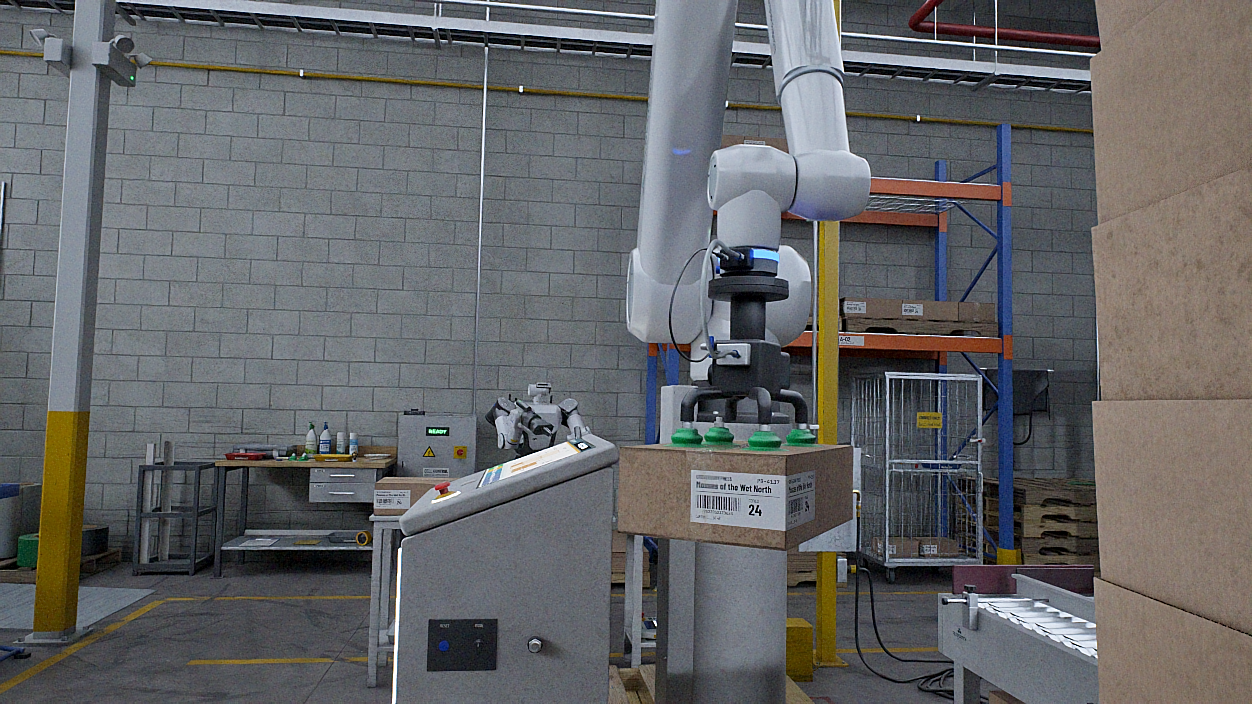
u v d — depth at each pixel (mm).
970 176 7582
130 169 6608
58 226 6514
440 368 6840
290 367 6680
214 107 6722
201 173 6678
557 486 1977
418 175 6911
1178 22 596
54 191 6521
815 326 4259
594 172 7113
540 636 1951
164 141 6654
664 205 2123
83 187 4464
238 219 6696
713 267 2284
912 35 7589
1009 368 6305
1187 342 582
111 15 4629
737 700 2157
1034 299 7595
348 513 6674
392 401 6773
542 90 7016
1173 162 603
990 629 2508
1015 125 7590
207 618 4853
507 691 1933
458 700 1917
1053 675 2210
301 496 6633
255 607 5131
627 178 7148
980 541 6268
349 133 6855
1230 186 538
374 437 6735
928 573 6698
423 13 6997
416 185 6903
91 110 4493
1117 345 667
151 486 6026
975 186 6371
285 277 6717
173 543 6484
